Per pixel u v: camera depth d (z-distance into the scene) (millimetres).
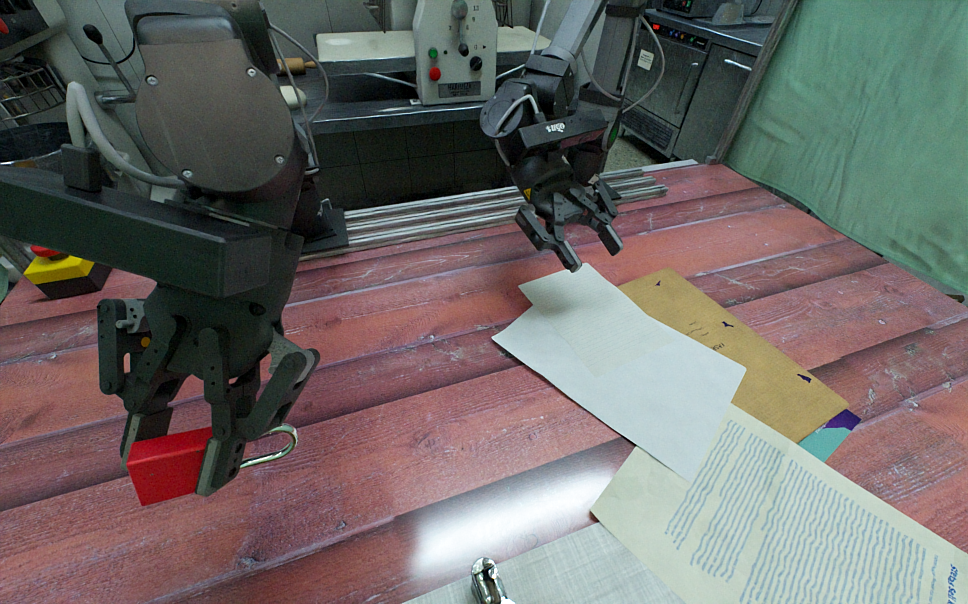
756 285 673
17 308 592
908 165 681
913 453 462
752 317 617
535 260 707
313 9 1518
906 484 436
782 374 534
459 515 402
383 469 433
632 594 355
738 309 629
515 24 1776
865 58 723
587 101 728
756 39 2097
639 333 580
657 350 558
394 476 428
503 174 2287
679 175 963
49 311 589
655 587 359
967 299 1489
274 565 367
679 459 445
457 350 555
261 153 172
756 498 418
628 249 738
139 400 236
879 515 411
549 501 414
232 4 204
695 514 404
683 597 354
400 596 353
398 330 579
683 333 583
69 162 165
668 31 2535
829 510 414
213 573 361
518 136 446
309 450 446
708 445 457
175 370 237
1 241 603
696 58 2382
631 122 3045
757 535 393
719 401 500
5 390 492
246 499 408
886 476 442
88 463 430
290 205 242
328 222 724
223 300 217
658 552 379
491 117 484
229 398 232
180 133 161
